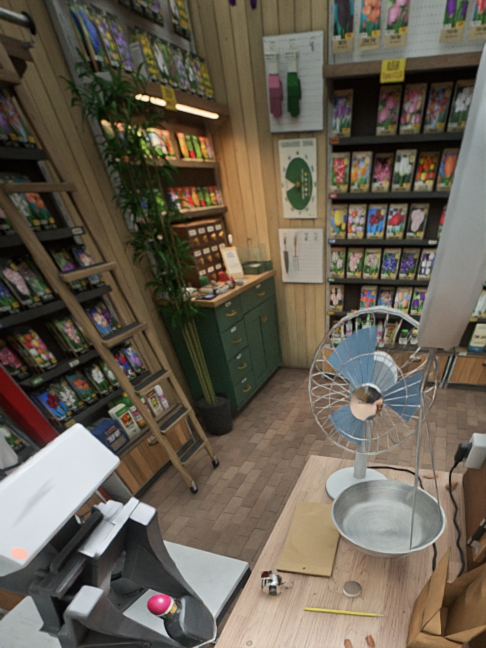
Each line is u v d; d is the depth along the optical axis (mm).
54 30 1387
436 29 1805
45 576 153
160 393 2209
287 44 1942
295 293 3054
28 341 1462
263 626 564
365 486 630
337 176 2289
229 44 2015
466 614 462
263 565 654
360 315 2962
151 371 2226
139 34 1623
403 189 2263
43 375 1525
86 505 1766
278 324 3243
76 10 1350
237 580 610
